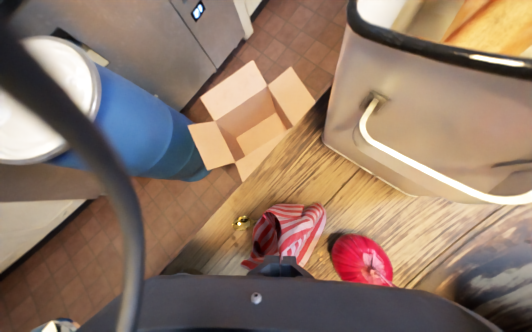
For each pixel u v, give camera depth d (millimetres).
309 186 336
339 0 1271
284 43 1328
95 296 1348
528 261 260
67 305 1385
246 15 1292
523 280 258
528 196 114
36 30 749
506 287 260
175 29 992
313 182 335
